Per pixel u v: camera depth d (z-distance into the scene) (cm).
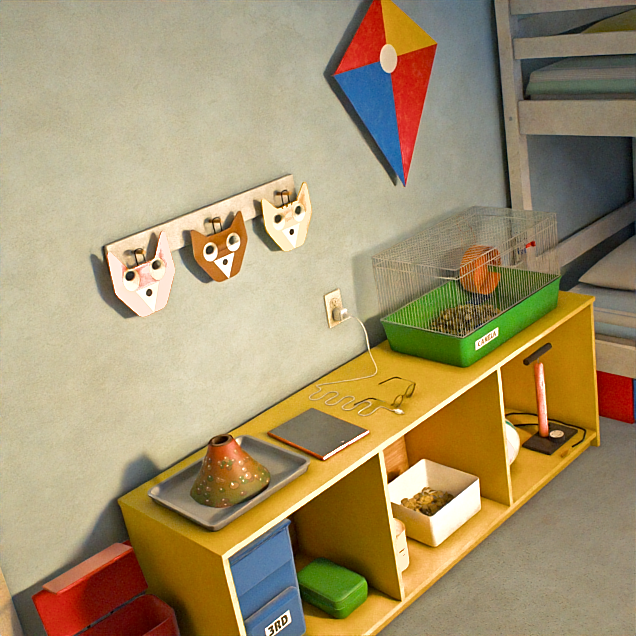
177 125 242.2
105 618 238.3
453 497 307.9
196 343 258.7
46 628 227.7
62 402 231.8
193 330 257.2
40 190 218.1
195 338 258.1
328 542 285.1
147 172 238.1
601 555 283.8
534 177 363.8
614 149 404.1
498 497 305.3
